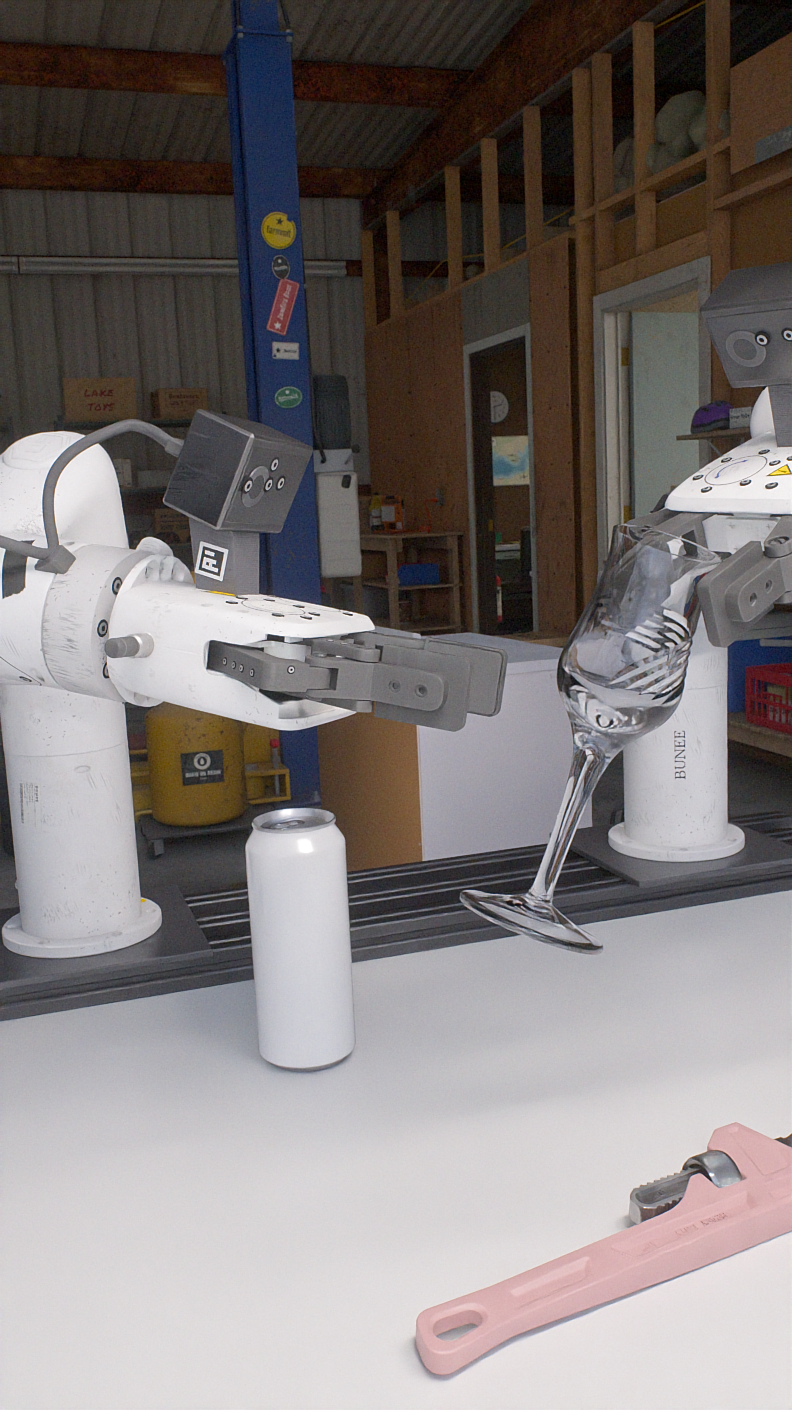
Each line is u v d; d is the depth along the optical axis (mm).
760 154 4790
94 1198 679
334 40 7444
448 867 1154
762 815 1280
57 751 934
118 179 9122
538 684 1911
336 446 4793
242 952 973
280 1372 536
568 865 1144
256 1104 777
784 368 571
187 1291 595
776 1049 819
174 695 553
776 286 554
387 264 9783
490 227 7385
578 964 981
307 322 4668
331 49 7561
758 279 567
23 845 958
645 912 1086
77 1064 845
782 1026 853
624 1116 741
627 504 6283
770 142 4725
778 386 585
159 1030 894
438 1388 522
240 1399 521
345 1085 797
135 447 9578
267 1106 774
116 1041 879
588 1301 561
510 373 10201
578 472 6723
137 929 973
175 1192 681
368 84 7870
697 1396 511
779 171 4853
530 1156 701
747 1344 540
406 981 963
